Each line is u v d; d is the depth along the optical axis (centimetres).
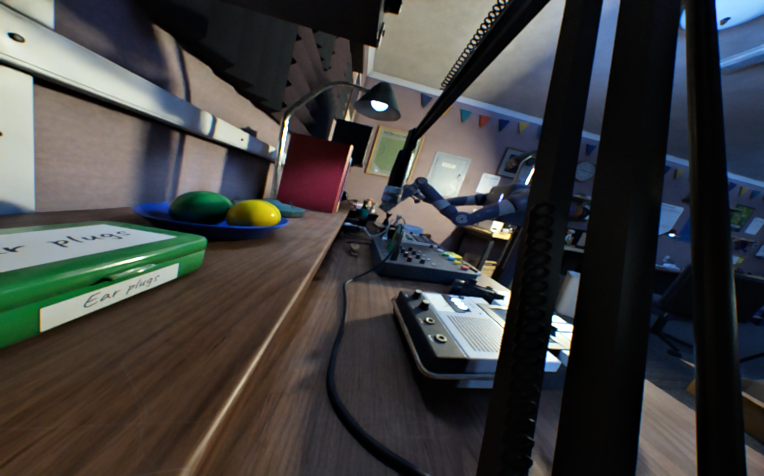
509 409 6.1
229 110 39.1
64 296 7.3
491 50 18.4
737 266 329.8
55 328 7.6
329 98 85.4
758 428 100.6
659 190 6.0
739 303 149.8
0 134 15.2
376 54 181.8
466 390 22.6
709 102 6.0
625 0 7.7
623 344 5.3
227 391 6.6
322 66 66.1
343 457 15.0
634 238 5.7
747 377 154.4
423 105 220.9
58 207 20.5
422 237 99.3
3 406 5.2
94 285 8.1
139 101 22.0
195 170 35.6
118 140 23.6
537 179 9.1
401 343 28.1
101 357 6.9
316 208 55.6
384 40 163.8
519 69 166.9
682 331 222.0
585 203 272.9
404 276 51.1
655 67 6.4
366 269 53.2
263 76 40.3
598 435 5.1
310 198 54.8
